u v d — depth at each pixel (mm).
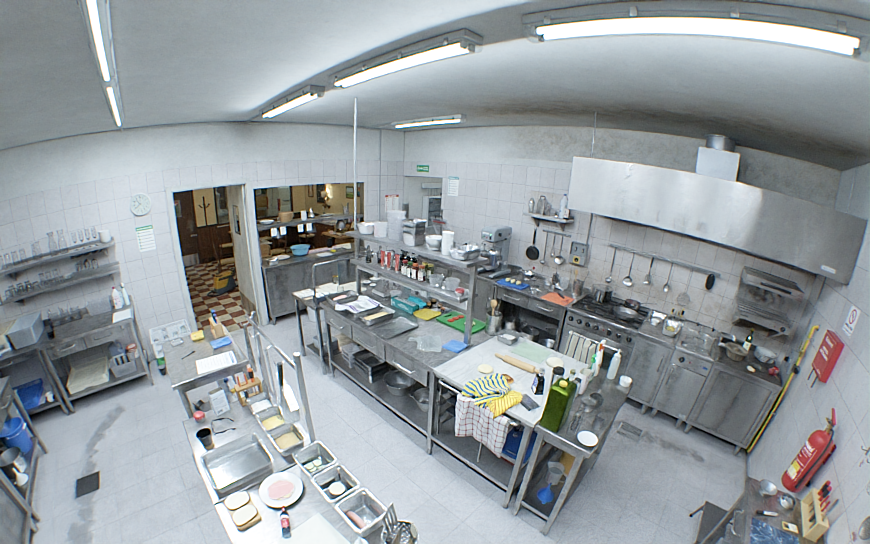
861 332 1147
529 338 4094
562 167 3741
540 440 1838
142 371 3066
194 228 7362
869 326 1069
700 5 625
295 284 4802
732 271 2710
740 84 1105
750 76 979
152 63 1212
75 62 869
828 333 1524
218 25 1007
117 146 2571
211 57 1351
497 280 4218
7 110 972
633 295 3579
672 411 2916
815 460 1123
